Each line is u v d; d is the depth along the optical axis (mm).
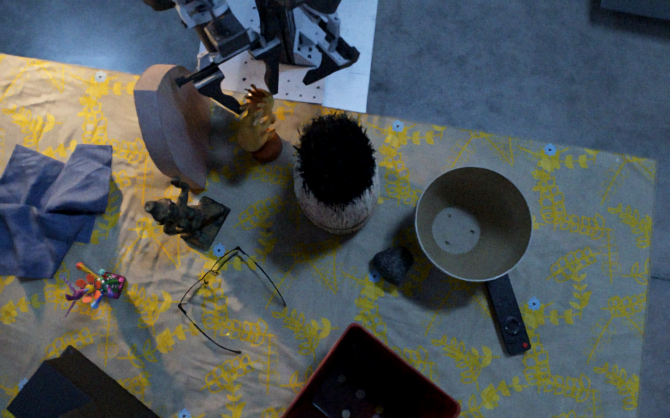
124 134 922
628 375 860
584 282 885
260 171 913
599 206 906
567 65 1816
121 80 939
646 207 906
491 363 862
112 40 1822
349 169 664
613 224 901
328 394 849
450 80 1805
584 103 1794
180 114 764
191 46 1820
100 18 1835
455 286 882
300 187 768
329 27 652
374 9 1337
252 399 851
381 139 924
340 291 880
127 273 883
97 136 921
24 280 880
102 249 889
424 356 864
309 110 932
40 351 861
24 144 918
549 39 1832
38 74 940
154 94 671
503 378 859
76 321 870
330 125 676
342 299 878
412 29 1835
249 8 1324
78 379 768
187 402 850
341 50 647
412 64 1814
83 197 876
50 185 905
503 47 1826
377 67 1812
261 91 762
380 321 872
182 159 778
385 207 904
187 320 871
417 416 781
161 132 698
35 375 744
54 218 862
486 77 1808
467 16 1844
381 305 876
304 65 1299
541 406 852
